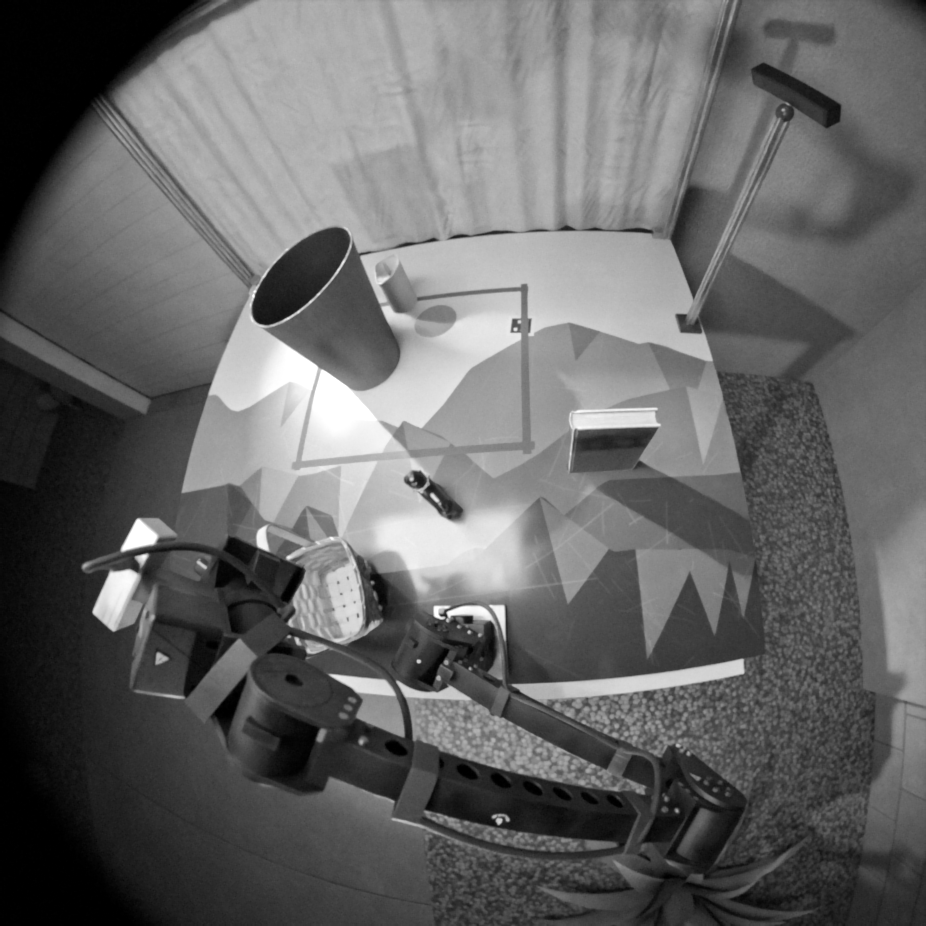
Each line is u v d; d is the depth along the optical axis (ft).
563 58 1.391
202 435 2.228
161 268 2.703
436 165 2.113
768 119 1.754
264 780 0.412
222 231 2.066
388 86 1.403
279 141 1.509
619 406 2.291
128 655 3.859
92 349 3.432
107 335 3.314
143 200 1.790
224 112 1.130
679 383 2.355
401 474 2.141
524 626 1.898
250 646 0.543
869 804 3.438
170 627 0.418
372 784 0.517
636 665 1.839
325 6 0.784
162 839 2.783
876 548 4.234
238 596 0.692
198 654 0.466
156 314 3.387
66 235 1.527
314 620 1.652
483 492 2.114
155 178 1.232
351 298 1.618
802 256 3.095
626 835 0.677
